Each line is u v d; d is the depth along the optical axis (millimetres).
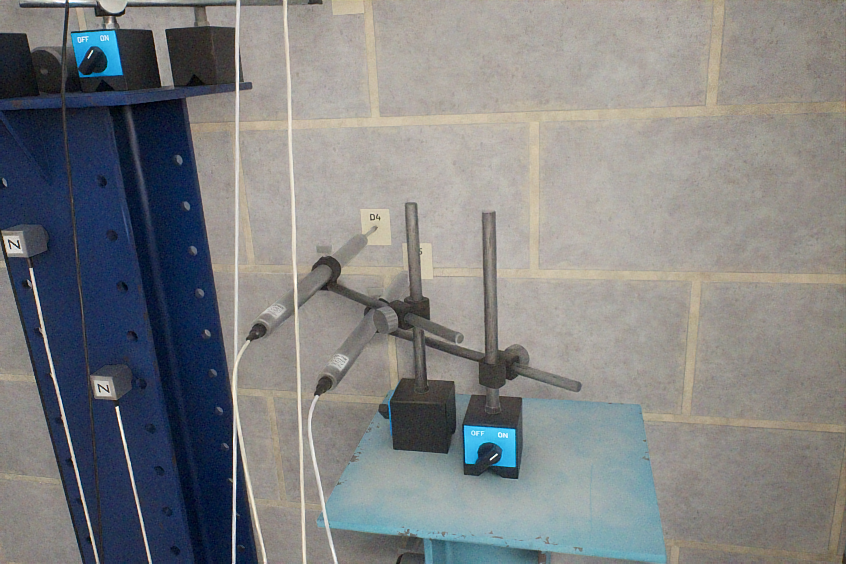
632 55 776
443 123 848
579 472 625
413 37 822
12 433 1178
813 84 746
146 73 661
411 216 615
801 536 920
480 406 640
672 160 803
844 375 839
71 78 664
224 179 937
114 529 739
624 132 804
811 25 729
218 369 794
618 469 626
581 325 892
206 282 759
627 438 675
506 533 551
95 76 636
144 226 746
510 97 820
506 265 888
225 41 684
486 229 572
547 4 778
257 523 552
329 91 866
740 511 928
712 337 860
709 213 813
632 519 559
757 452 896
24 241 605
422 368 664
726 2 739
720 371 872
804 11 726
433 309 931
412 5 811
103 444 703
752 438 891
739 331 850
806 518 910
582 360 908
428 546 638
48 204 624
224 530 872
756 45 746
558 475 622
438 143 857
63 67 538
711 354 867
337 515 584
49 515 1224
